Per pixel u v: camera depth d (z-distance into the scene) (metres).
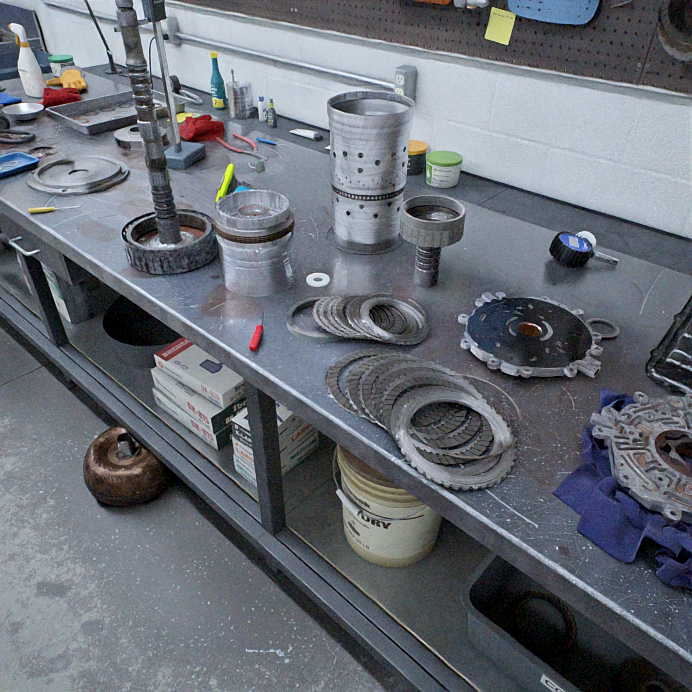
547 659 1.349
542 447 0.968
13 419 2.234
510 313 1.217
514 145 1.761
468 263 1.450
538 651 1.363
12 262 2.773
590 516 0.839
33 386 2.383
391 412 0.990
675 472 0.878
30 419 2.234
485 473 0.909
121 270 1.414
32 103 2.364
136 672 1.517
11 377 2.426
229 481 1.755
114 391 2.069
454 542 1.591
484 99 1.761
